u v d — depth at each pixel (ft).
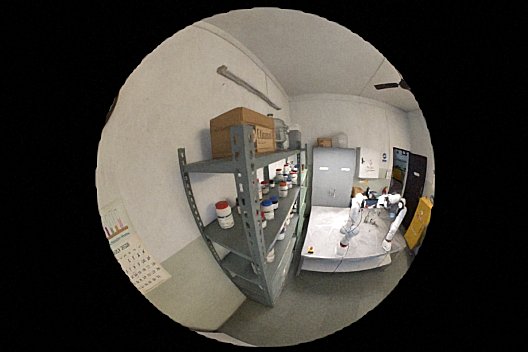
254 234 0.960
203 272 1.493
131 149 0.562
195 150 1.594
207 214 1.861
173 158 1.235
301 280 3.779
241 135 0.741
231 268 1.813
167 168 1.154
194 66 0.996
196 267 1.383
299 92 6.631
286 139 3.724
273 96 4.581
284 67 3.659
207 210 1.867
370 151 5.144
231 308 1.828
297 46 1.917
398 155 12.216
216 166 0.950
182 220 1.359
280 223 1.815
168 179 1.177
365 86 3.101
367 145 5.749
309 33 0.945
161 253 0.839
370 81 2.283
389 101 2.770
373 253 2.130
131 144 0.546
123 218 0.387
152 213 0.886
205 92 1.495
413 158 2.542
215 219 1.996
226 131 1.350
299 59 2.836
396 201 1.969
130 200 0.565
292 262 4.745
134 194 0.641
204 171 1.058
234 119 1.223
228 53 1.542
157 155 0.980
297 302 2.476
